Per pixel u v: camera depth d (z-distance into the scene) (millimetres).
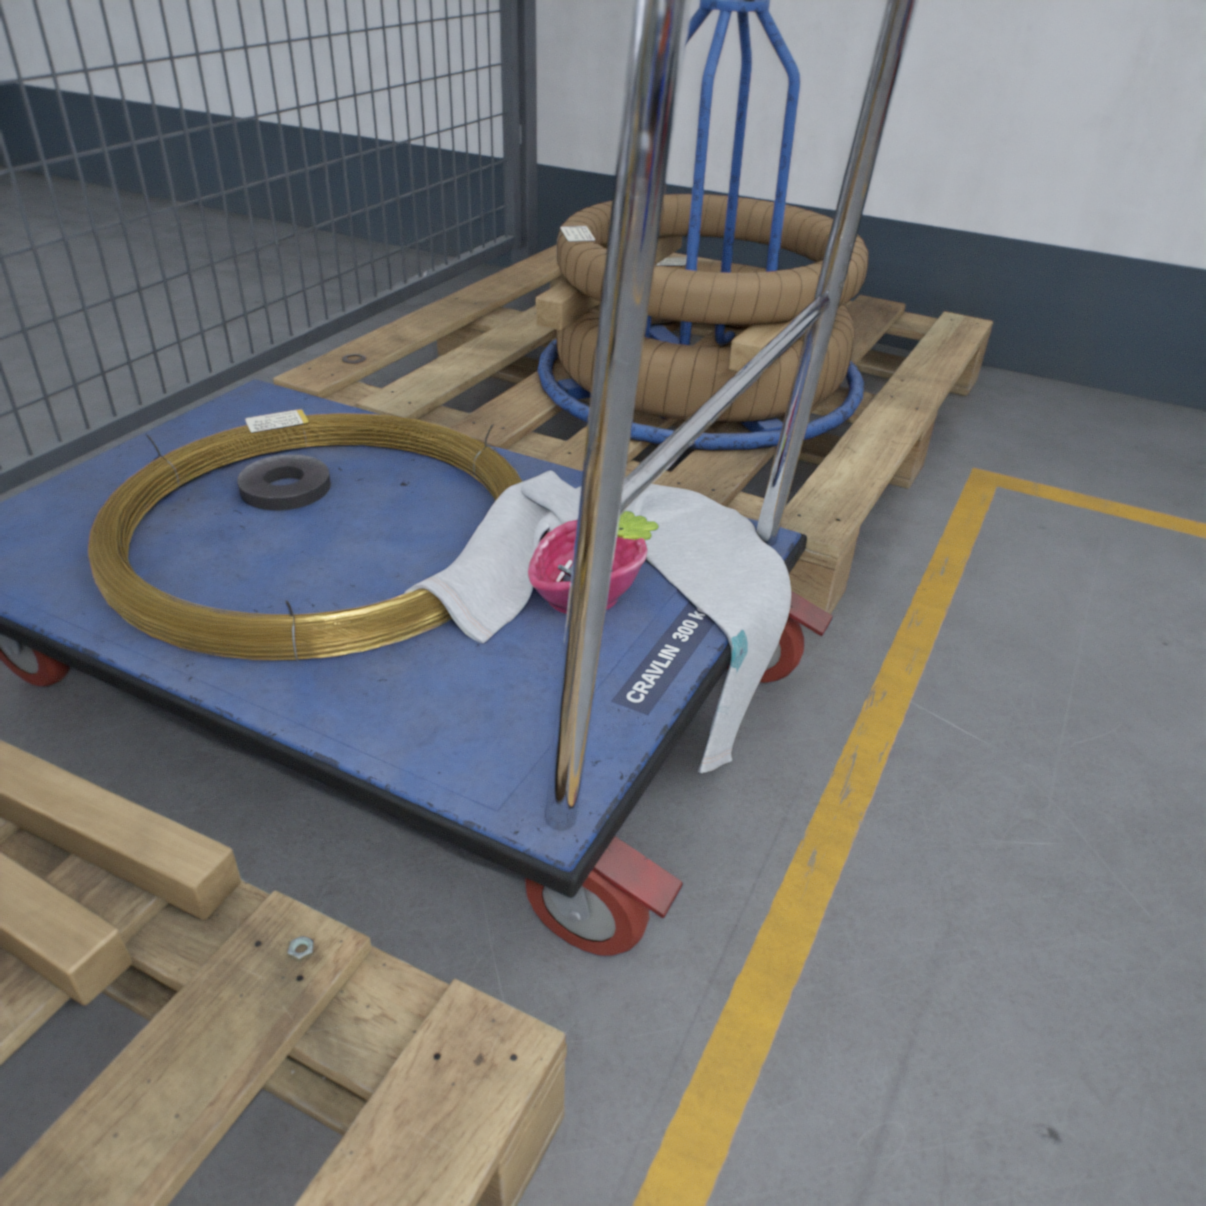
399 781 854
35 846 882
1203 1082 853
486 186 2491
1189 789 1136
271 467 1256
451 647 1004
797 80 1406
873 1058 862
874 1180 780
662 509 1209
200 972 767
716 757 1076
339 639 971
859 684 1269
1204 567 1518
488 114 2387
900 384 1726
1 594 1055
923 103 1942
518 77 2194
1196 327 1920
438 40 2349
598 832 820
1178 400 2002
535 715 926
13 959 771
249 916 830
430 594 1012
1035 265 1997
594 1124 809
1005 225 1985
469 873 1010
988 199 1975
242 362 1723
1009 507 1649
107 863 828
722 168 2191
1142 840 1072
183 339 1612
